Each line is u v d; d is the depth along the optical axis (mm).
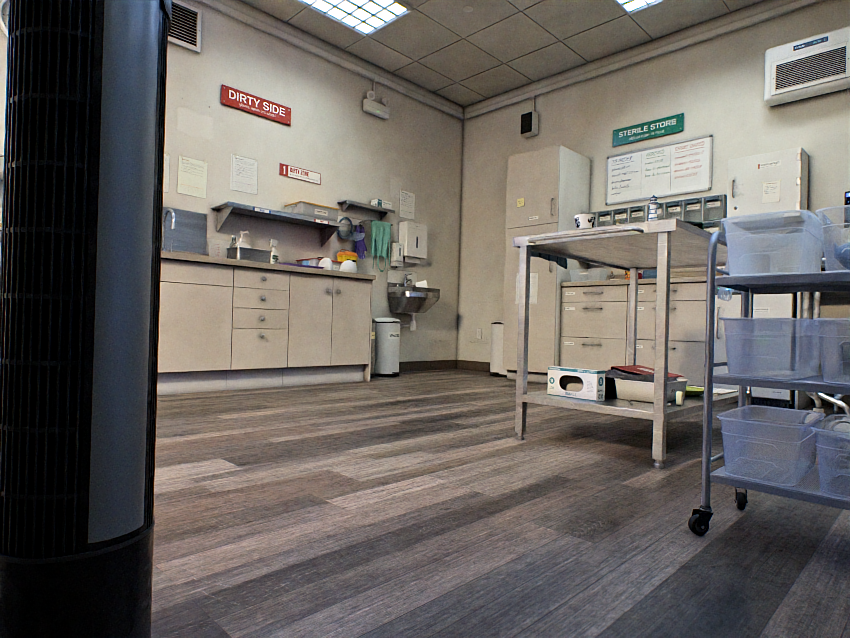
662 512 1457
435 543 1208
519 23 4494
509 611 927
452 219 6141
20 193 530
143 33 574
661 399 1922
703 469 1304
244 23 4325
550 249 2530
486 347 5933
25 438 532
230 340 3675
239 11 4294
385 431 2456
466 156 6205
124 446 564
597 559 1147
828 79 3680
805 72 3779
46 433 526
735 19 4243
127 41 559
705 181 4362
